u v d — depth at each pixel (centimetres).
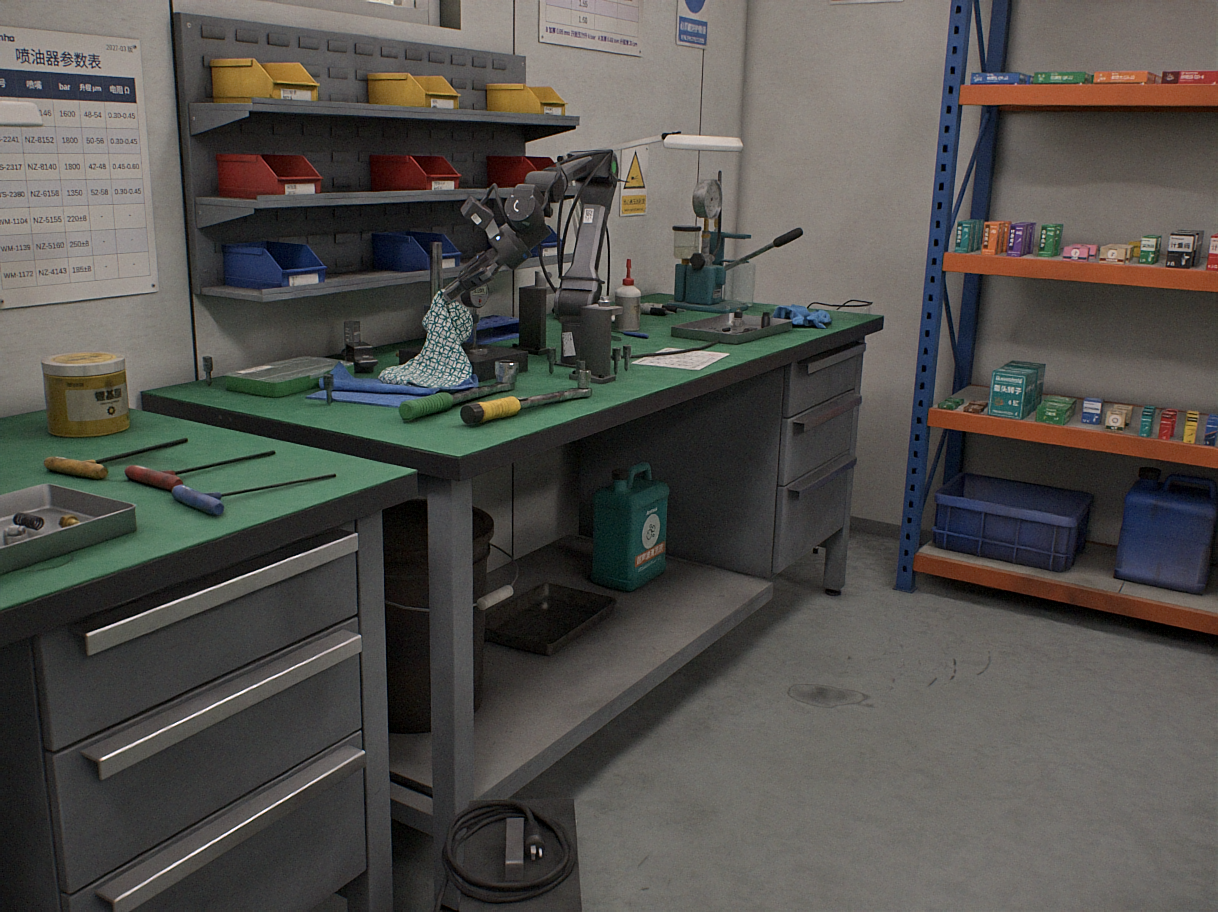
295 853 156.5
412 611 206.9
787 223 385.3
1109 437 302.7
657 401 215.4
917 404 328.0
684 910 197.0
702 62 357.1
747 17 377.8
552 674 239.3
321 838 160.5
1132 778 242.4
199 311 211.8
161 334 205.6
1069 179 336.5
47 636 119.4
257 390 202.1
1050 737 258.6
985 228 310.4
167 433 175.3
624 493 280.4
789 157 380.2
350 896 174.3
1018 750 252.6
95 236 191.2
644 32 326.0
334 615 155.7
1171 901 202.7
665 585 289.1
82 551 125.4
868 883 205.5
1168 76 280.3
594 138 313.0
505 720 219.9
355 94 233.1
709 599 280.9
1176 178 321.9
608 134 318.5
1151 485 318.6
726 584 290.8
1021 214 345.6
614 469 312.2
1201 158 317.7
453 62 256.0
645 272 347.6
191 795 139.3
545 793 231.3
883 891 203.4
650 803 228.7
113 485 149.0
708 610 274.3
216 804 142.9
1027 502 352.8
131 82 192.4
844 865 210.5
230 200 199.7
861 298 377.2
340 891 176.1
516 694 230.3
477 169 269.4
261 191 202.1
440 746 186.0
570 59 297.8
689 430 297.2
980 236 324.6
